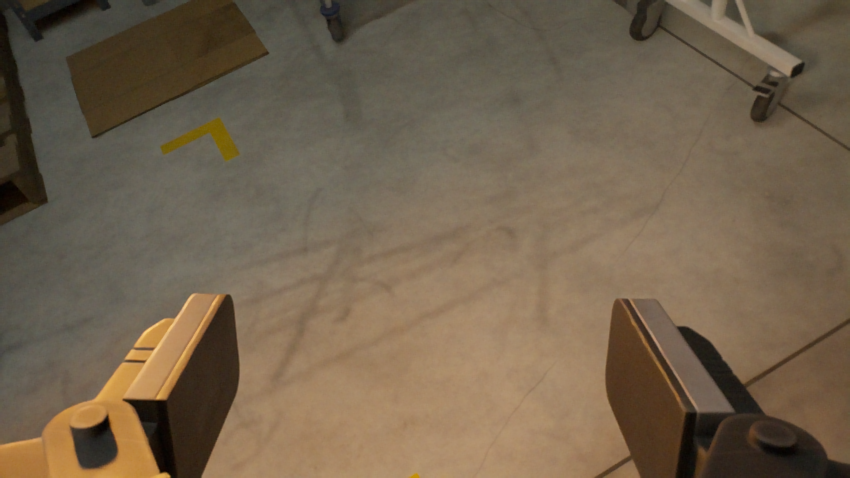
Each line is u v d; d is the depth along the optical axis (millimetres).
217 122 2107
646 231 1549
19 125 2168
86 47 2537
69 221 1972
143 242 1858
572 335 1431
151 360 110
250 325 1617
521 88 1919
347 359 1508
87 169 2100
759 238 1479
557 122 1811
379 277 1625
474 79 1983
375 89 2047
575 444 1295
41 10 2575
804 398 1259
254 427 1454
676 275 1466
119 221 1929
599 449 1280
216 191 1921
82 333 1709
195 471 114
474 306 1523
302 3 2415
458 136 1855
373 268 1644
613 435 1290
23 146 2090
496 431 1341
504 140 1811
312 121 2018
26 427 1574
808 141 1607
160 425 102
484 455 1317
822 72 1726
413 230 1690
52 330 1735
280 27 2352
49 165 2151
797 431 89
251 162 1964
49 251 1913
